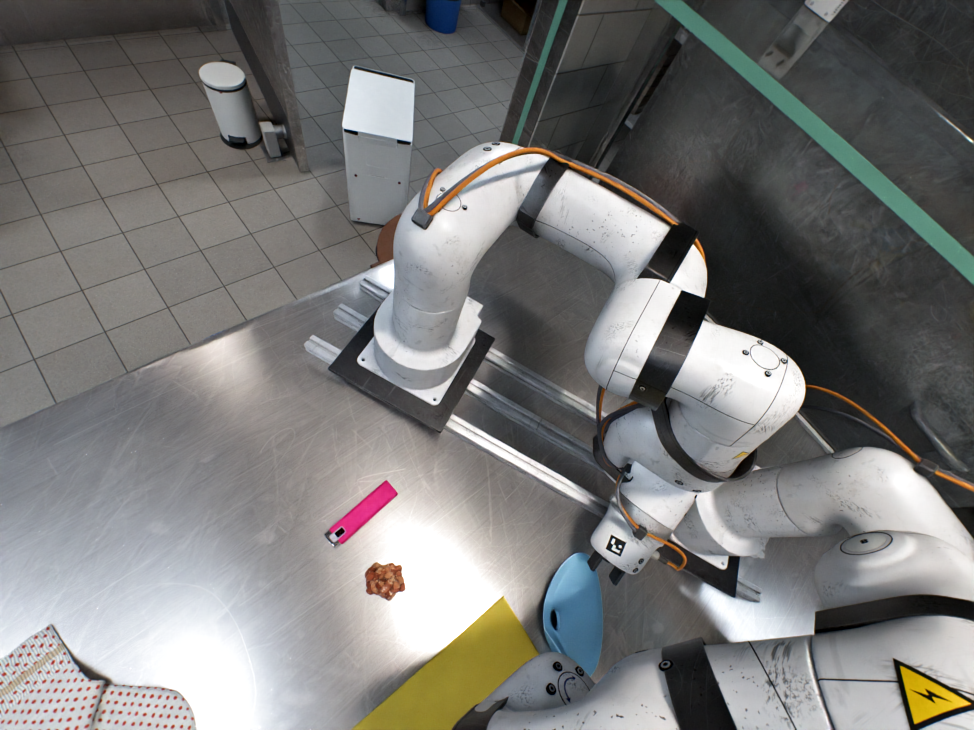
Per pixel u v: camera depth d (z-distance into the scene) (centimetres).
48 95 161.5
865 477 34.1
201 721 36.1
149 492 42.4
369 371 52.5
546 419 59.8
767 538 50.1
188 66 189.7
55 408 43.1
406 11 264.7
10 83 158.8
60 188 146.2
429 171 204.9
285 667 39.5
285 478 46.7
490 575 48.5
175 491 43.1
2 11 157.8
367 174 154.5
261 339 52.8
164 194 157.3
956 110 57.0
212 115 181.0
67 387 120.4
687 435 32.6
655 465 38.9
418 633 43.9
